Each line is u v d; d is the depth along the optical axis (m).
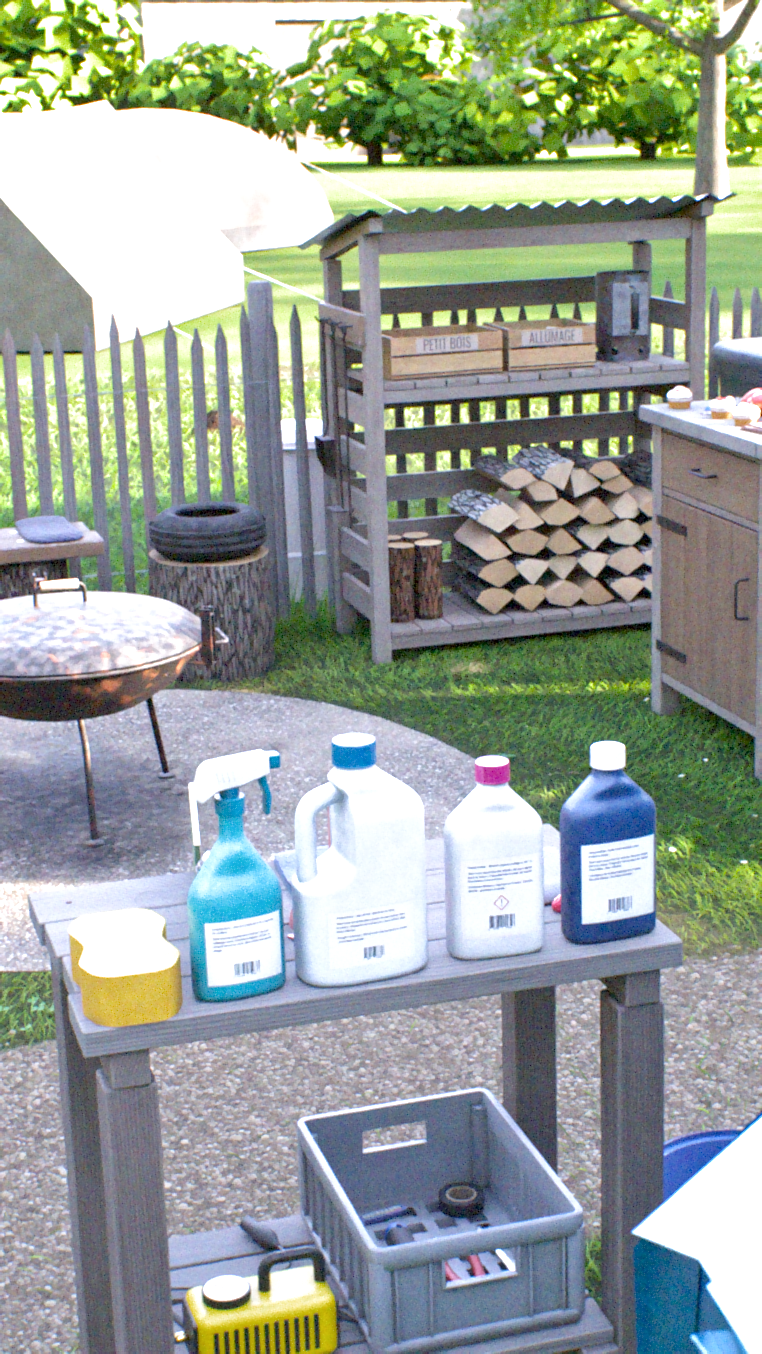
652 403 11.735
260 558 6.365
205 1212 3.337
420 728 5.848
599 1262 3.154
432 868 2.691
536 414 11.472
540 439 6.959
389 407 6.781
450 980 2.362
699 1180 1.427
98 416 6.631
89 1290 2.729
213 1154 3.520
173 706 6.123
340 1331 2.578
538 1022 2.828
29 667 4.836
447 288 6.741
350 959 2.329
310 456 7.235
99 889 2.654
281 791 5.340
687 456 5.540
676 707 5.899
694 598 5.592
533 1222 2.520
